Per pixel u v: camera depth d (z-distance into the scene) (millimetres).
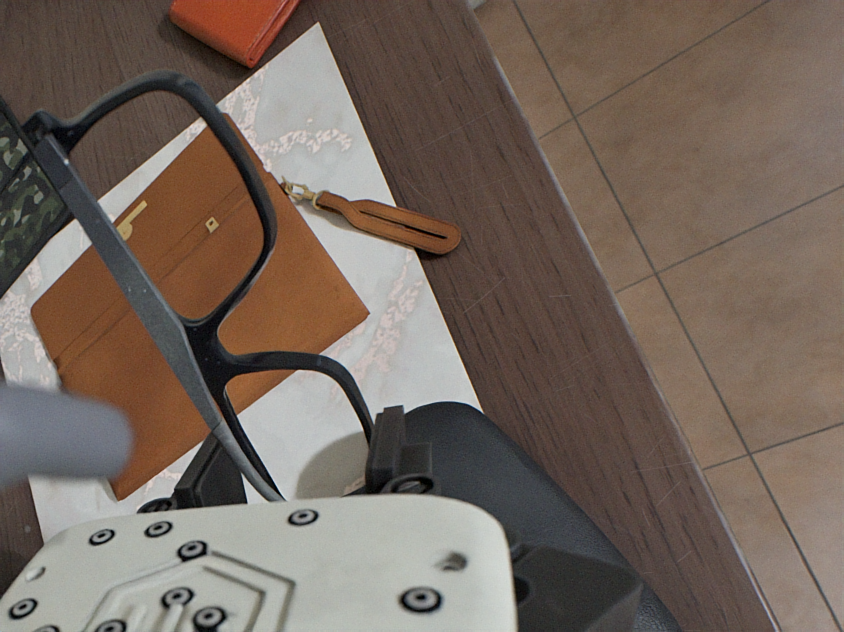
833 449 786
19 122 486
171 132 409
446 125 318
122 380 398
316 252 339
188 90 121
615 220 921
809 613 790
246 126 376
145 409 387
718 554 253
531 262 294
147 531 132
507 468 261
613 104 930
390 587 95
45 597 125
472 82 312
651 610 235
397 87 332
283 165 362
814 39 816
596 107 941
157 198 405
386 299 327
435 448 275
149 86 121
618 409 274
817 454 794
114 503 414
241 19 371
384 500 114
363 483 328
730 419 840
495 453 264
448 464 271
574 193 950
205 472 178
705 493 256
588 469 278
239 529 121
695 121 877
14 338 472
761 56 843
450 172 316
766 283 828
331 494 337
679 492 261
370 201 332
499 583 92
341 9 351
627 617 109
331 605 95
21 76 488
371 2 342
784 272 820
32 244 461
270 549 112
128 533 135
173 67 411
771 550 812
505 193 302
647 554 265
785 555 805
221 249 366
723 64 864
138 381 391
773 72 836
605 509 274
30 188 467
